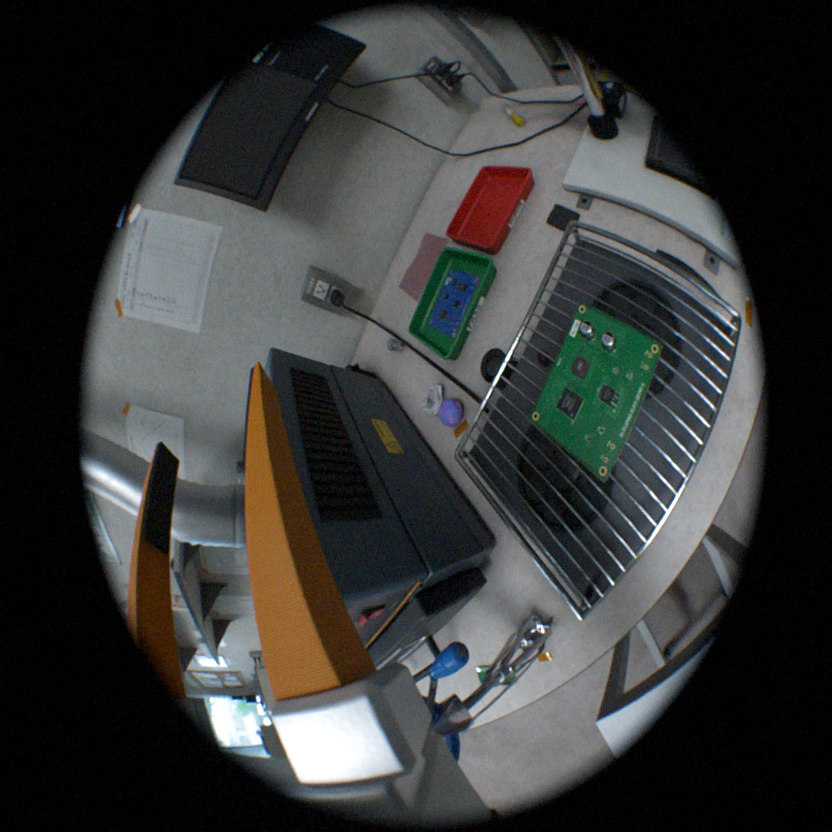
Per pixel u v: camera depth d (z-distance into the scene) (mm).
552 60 839
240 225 360
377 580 169
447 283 424
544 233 292
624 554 147
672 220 138
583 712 605
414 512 256
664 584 138
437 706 131
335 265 534
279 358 348
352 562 170
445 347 411
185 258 309
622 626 160
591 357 165
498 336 339
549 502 207
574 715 631
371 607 172
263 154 242
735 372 100
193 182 194
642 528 140
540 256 297
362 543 189
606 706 204
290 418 259
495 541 301
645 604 148
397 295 553
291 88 191
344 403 359
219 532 314
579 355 173
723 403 113
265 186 275
